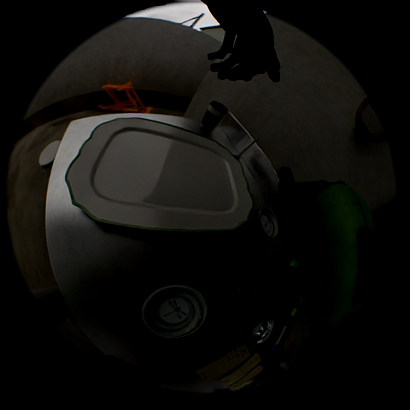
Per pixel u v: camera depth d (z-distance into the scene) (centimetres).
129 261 13.1
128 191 16.9
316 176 23.0
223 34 150.4
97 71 50.4
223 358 7.9
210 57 7.9
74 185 11.0
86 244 10.6
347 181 14.7
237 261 21.3
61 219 9.2
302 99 18.2
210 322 13.0
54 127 56.2
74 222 10.6
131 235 14.9
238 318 14.0
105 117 20.2
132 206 15.6
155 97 155.3
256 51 5.1
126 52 48.6
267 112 29.5
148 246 15.4
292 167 28.8
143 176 19.3
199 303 13.2
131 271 12.6
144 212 16.0
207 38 62.4
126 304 9.7
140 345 6.1
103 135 16.9
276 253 28.4
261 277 20.6
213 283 17.1
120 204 14.8
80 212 11.7
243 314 14.3
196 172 25.8
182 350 7.9
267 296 20.4
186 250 17.9
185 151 27.2
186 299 13.3
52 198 8.8
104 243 12.3
